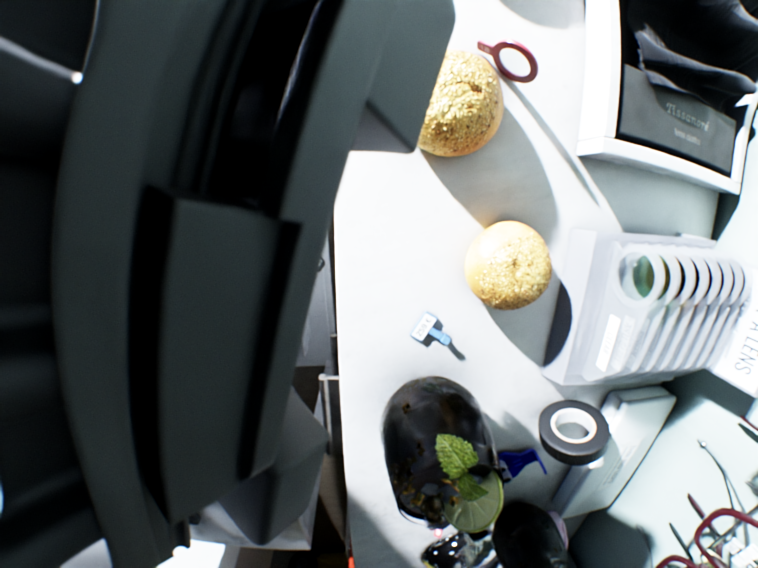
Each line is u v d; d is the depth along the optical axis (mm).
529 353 265
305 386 1153
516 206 218
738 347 176
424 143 178
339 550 1611
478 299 241
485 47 170
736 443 196
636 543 288
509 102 192
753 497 177
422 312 240
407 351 251
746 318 170
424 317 239
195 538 363
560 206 221
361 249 218
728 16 141
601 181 216
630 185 219
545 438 254
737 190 199
